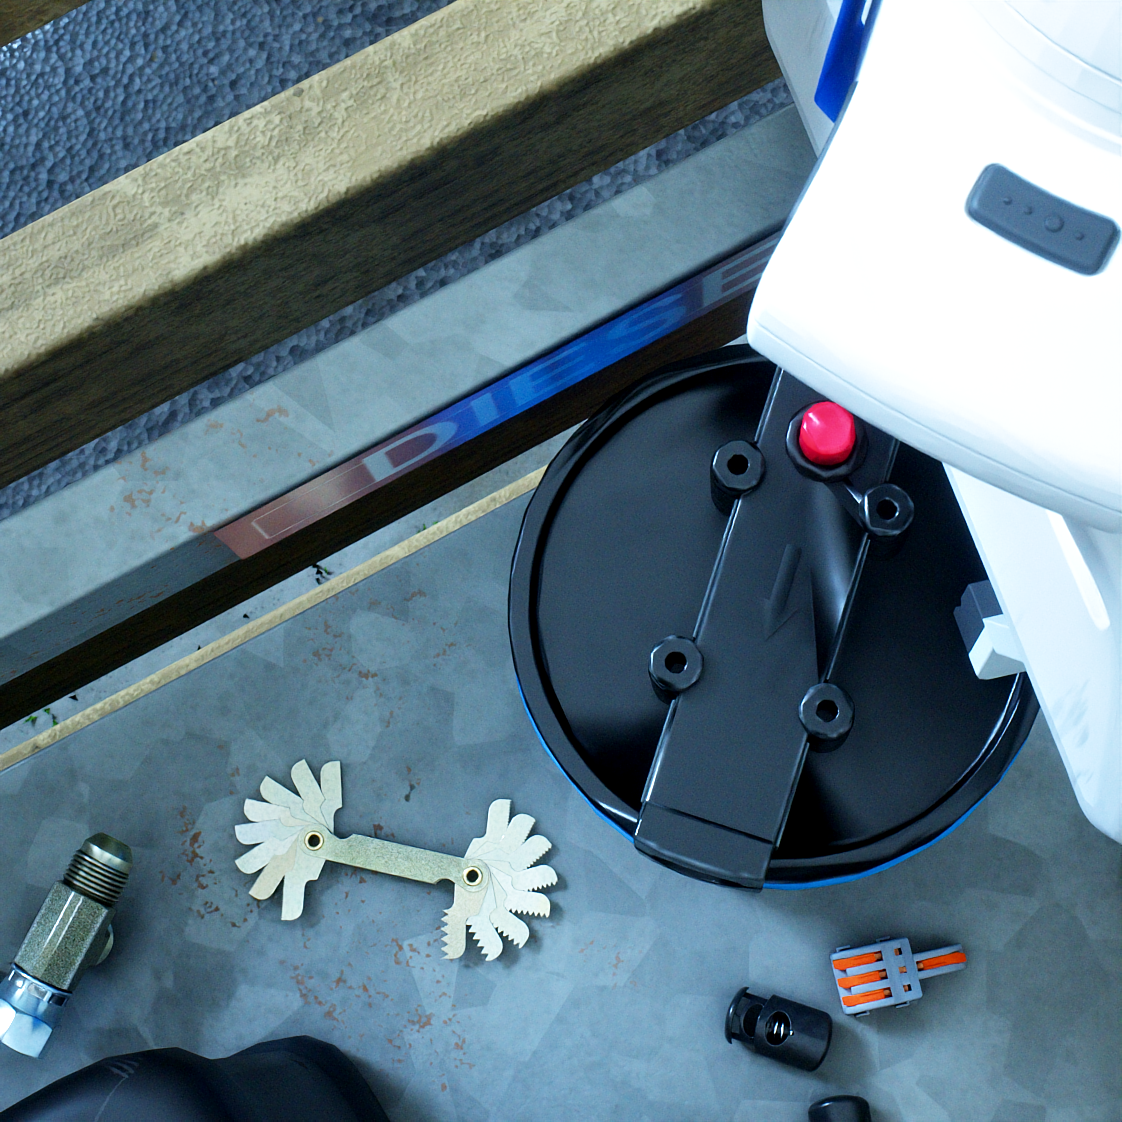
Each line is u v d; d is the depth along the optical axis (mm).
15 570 551
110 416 738
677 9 682
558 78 680
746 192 561
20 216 1676
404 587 806
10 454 725
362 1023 763
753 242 559
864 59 388
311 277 716
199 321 703
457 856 776
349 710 795
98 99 1698
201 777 793
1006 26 357
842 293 355
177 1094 542
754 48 728
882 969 741
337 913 774
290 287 715
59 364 680
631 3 684
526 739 786
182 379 740
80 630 572
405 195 695
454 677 795
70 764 799
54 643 571
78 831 792
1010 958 747
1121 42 343
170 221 678
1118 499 346
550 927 766
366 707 795
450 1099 752
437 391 554
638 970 759
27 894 787
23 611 548
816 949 755
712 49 712
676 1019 753
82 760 799
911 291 354
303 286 720
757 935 758
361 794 786
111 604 565
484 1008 760
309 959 771
